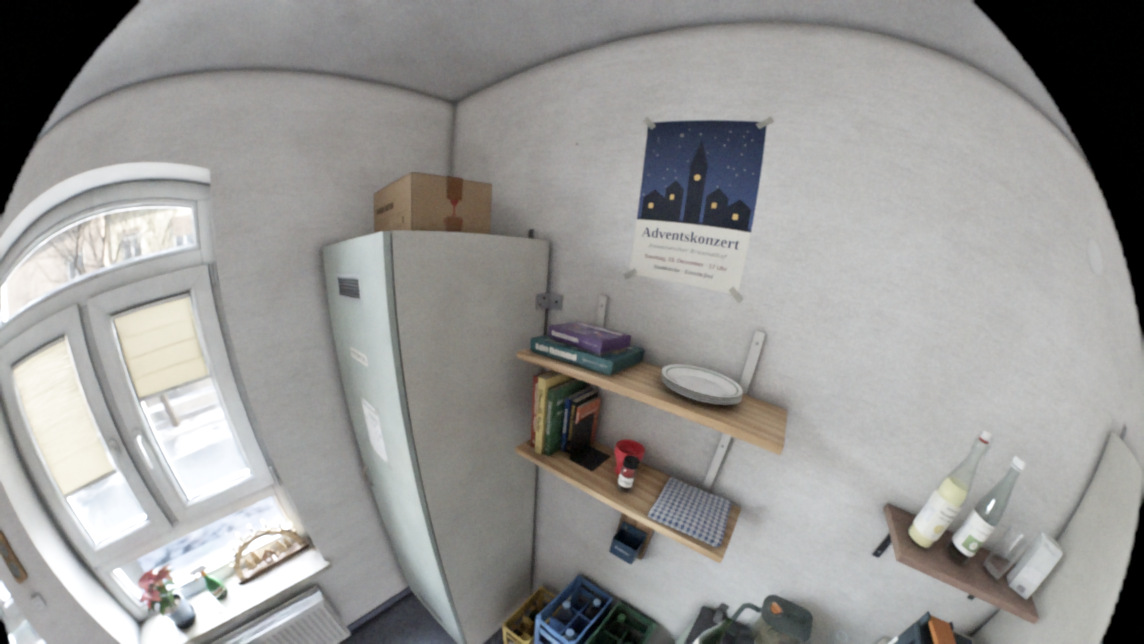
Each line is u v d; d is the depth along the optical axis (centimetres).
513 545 141.7
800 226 51.1
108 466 52.5
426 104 86.7
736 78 43.9
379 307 64.3
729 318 68.7
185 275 63.2
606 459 97.9
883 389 50.1
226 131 44.6
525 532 146.1
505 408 104.1
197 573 90.0
